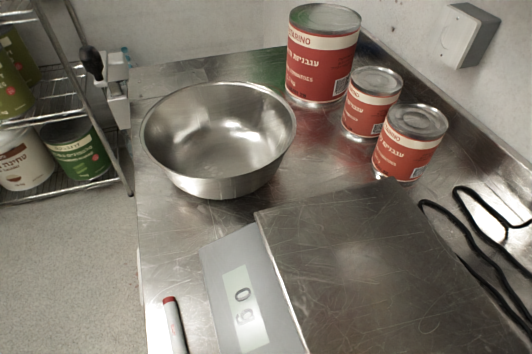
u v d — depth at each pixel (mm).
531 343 404
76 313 1286
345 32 618
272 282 383
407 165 546
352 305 348
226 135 652
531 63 481
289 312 360
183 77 816
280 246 396
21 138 1353
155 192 563
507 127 543
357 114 628
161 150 566
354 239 404
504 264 479
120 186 1742
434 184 585
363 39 844
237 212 537
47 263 1430
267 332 353
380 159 576
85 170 1512
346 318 338
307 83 704
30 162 1440
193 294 442
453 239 507
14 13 957
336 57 653
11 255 1453
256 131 642
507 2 493
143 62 1631
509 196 547
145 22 1496
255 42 1749
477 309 346
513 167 527
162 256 480
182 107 602
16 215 1603
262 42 1763
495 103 554
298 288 360
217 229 514
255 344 349
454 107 616
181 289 447
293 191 569
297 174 597
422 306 348
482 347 320
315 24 640
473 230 519
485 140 566
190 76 820
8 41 1213
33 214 1609
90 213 1618
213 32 1635
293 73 713
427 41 666
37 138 1465
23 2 1288
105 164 1583
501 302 436
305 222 420
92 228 1559
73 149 1408
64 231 1544
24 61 1293
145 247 490
